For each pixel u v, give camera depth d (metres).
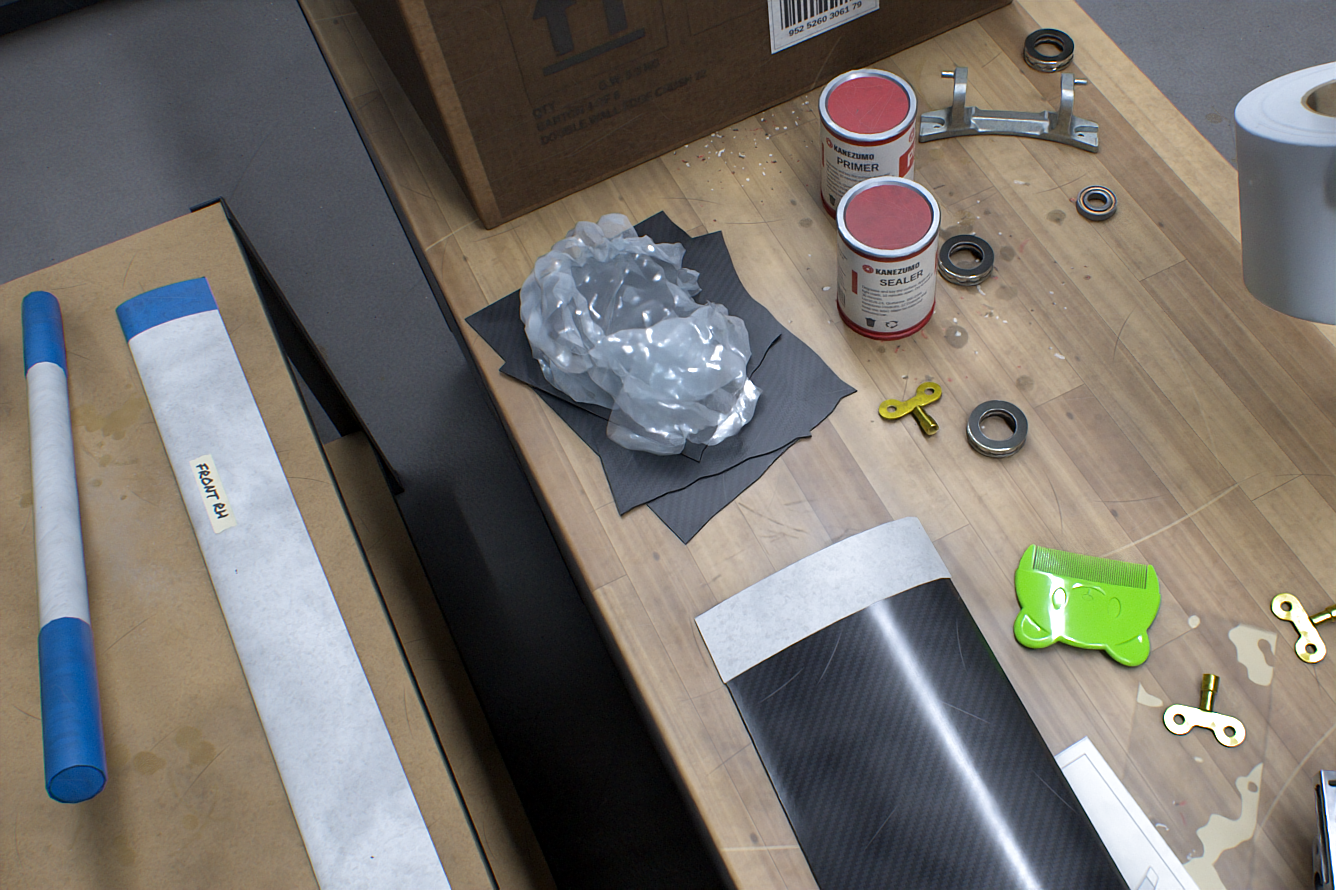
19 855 1.070
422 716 1.124
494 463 1.970
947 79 1.115
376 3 0.978
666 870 1.653
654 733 1.161
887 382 0.957
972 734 0.795
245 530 1.208
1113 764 0.806
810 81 1.101
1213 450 0.920
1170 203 1.038
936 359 0.966
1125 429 0.931
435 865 1.055
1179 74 2.355
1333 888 0.699
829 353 0.971
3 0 2.385
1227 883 0.768
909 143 0.976
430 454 1.980
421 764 1.102
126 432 1.281
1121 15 2.438
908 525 0.876
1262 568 0.872
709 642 0.851
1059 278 1.002
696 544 0.892
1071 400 0.945
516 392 0.960
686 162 1.072
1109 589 0.856
